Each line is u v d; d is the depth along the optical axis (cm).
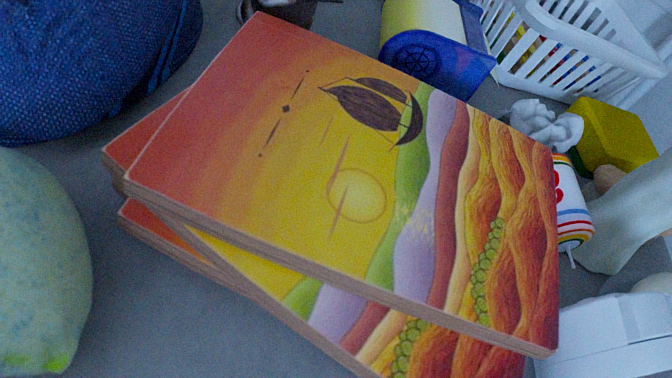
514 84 33.7
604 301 16.3
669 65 39.5
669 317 15.4
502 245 18.2
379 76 21.5
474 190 19.4
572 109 32.2
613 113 31.8
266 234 14.8
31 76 14.8
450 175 19.4
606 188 27.2
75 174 18.5
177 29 22.0
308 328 14.9
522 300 17.0
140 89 21.5
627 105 45.8
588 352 15.9
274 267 15.4
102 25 15.5
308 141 17.7
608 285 26.4
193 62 24.6
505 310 16.4
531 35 28.5
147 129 16.6
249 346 17.4
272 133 17.3
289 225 15.3
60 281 11.4
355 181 17.3
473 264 17.1
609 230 23.8
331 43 21.8
